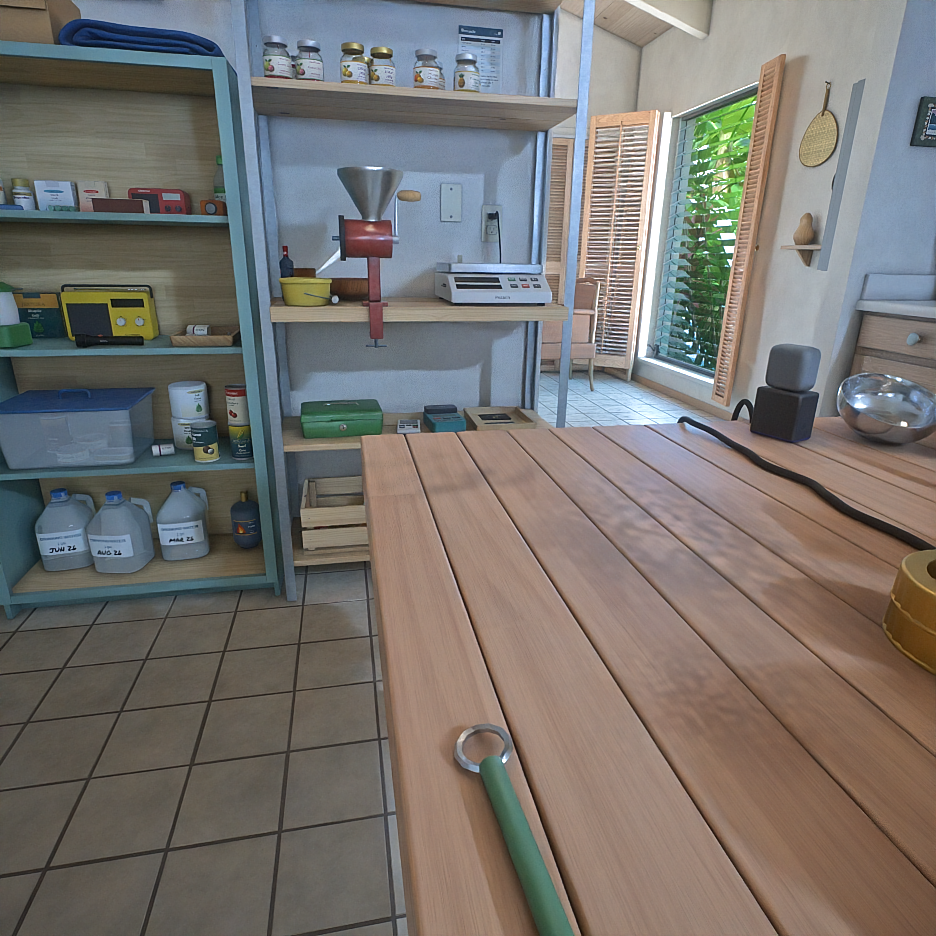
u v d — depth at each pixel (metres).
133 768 1.303
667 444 0.540
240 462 1.830
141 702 1.493
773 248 3.688
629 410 4.446
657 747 0.208
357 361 2.103
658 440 0.551
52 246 1.806
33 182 1.745
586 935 0.149
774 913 0.154
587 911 0.153
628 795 0.186
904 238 2.369
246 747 1.363
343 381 2.116
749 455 0.503
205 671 1.608
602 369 5.982
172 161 1.796
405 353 2.127
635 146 5.253
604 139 4.862
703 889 0.159
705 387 4.459
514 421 2.052
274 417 1.740
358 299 1.867
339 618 1.851
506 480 0.447
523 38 1.883
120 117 1.736
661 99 4.854
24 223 1.773
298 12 1.748
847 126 2.397
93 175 1.769
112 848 1.128
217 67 1.463
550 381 5.434
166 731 1.405
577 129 1.650
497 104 1.615
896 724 0.218
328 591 1.998
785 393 0.546
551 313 1.756
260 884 1.068
